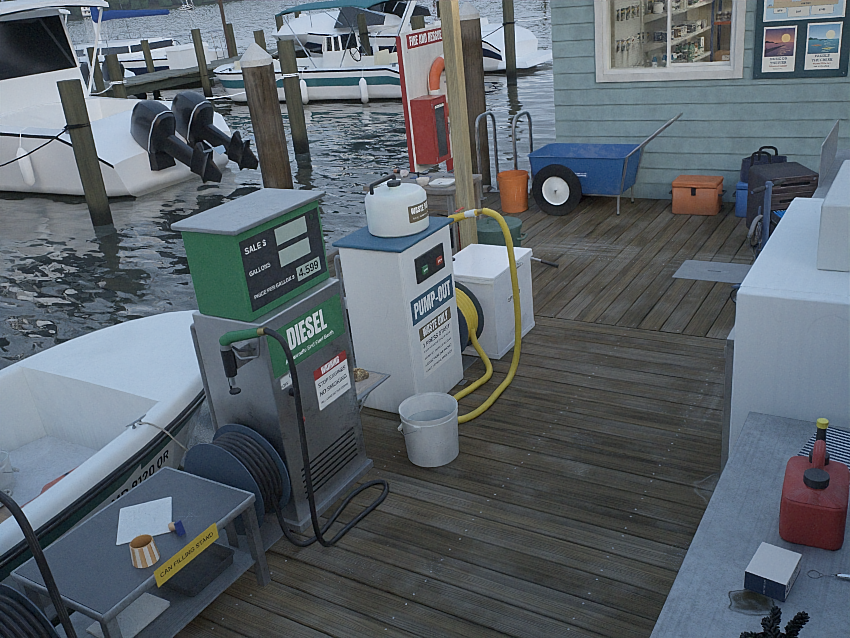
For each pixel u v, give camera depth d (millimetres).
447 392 4712
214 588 3177
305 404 3594
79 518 3544
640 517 3512
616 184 7444
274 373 3391
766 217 5269
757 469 2277
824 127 6968
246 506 3178
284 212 3353
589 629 2960
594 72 7817
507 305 5076
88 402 4384
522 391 4656
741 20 6959
